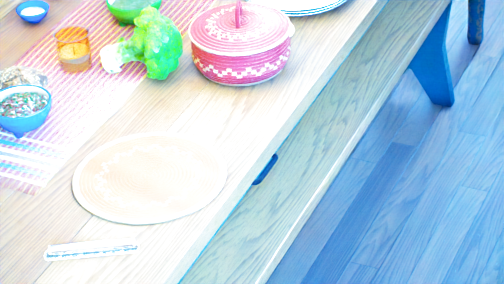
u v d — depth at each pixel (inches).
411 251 141.52
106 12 125.23
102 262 95.90
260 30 112.91
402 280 137.86
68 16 124.98
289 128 110.41
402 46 140.75
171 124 109.78
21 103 108.70
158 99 112.86
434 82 162.11
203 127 109.13
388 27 144.07
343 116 130.72
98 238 98.14
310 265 140.52
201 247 98.68
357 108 131.73
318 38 119.63
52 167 105.51
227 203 101.55
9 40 122.12
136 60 114.90
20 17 123.89
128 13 120.41
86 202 101.40
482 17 172.51
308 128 129.36
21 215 100.85
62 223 99.80
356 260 140.79
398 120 161.42
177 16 123.93
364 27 122.88
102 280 94.30
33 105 108.79
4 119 107.16
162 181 103.03
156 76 113.50
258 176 112.90
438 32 158.14
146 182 103.11
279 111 110.46
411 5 147.66
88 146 107.77
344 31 120.39
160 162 105.14
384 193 149.89
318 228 145.44
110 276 94.61
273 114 110.15
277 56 113.08
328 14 123.01
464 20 179.80
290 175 123.34
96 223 99.59
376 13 125.27
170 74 115.98
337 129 128.97
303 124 129.95
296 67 115.86
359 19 121.98
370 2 124.41
